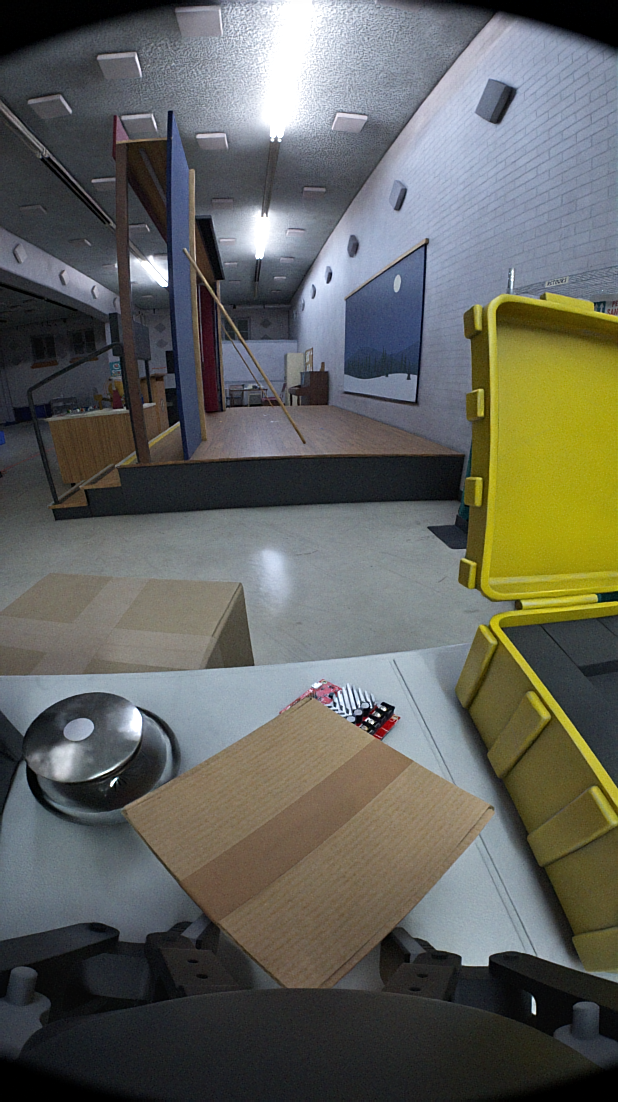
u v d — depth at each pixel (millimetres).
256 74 1553
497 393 230
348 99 1902
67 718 204
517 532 287
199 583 863
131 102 1723
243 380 11119
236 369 10897
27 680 309
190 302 2536
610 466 278
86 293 6972
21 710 275
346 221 4561
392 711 282
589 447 272
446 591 1739
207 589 840
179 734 269
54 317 10617
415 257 2847
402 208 2854
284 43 1216
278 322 12502
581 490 282
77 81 1324
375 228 3598
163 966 51
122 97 1635
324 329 6981
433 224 2443
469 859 179
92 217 3986
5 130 1679
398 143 2503
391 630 1480
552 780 175
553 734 180
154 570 1905
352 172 3289
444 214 2253
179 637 687
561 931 130
